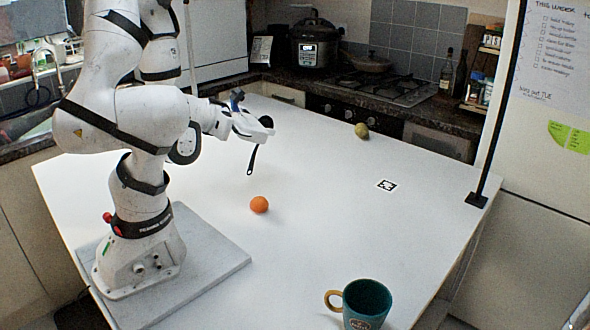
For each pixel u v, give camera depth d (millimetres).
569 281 1043
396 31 1971
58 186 1010
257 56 2161
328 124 1462
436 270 722
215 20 1758
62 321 1434
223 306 643
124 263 623
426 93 1706
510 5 913
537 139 1000
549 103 934
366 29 2114
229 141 1310
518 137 1045
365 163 1159
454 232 835
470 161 1502
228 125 815
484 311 1358
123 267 622
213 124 842
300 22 2017
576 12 783
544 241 1081
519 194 1104
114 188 595
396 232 842
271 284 696
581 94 853
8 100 1494
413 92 1713
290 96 1961
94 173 1089
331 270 732
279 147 1265
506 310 1276
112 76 567
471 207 928
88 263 701
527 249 1139
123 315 588
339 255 773
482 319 1378
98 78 529
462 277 1274
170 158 794
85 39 546
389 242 809
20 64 1616
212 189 1014
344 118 1749
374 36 2086
